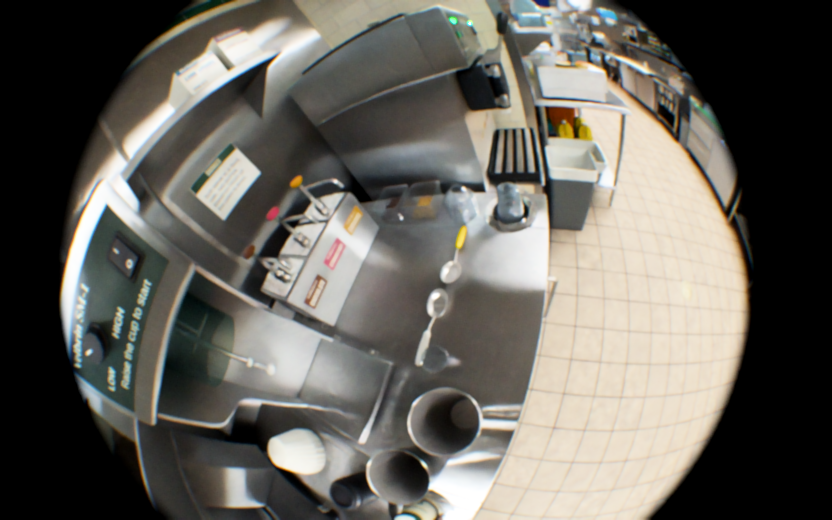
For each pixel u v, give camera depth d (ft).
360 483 1.040
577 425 2.519
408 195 2.827
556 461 2.312
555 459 2.347
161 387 0.487
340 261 2.166
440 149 2.022
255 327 1.422
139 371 0.276
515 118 2.745
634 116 4.825
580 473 1.878
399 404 1.503
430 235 2.232
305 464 1.254
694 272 1.987
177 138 0.867
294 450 1.269
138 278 0.319
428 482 0.887
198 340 0.762
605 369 2.767
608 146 4.971
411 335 1.772
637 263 3.221
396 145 2.144
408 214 2.542
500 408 1.203
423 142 2.008
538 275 1.549
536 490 2.112
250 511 0.949
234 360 1.248
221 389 0.986
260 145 1.934
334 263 2.101
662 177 3.320
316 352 1.947
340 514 1.041
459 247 1.942
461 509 0.855
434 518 0.872
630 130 4.690
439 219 2.293
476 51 1.431
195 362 0.965
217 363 1.121
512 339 1.414
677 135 2.922
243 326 1.334
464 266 1.887
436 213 2.305
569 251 4.291
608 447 1.872
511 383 1.261
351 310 2.174
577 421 2.563
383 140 2.126
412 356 1.673
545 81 2.513
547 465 2.350
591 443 2.145
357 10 1.537
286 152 2.255
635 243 3.411
